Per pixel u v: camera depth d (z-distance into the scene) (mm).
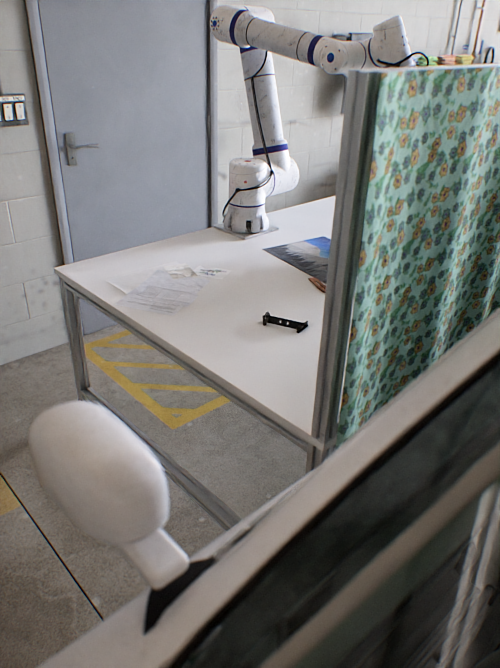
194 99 2979
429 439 569
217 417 2484
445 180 1105
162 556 612
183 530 1925
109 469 600
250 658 696
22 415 2460
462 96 1027
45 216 2672
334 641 486
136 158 2881
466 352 638
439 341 1380
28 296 2769
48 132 2515
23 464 2190
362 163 938
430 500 953
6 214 2543
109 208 2886
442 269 1236
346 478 588
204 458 2247
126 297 1823
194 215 3280
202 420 2462
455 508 490
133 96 2740
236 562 602
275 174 2374
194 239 2336
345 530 545
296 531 577
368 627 518
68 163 2648
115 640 588
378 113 863
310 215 2675
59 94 2499
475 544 1330
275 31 2005
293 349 1561
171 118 2929
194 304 1795
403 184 1014
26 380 2699
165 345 1594
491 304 1550
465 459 1006
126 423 2084
